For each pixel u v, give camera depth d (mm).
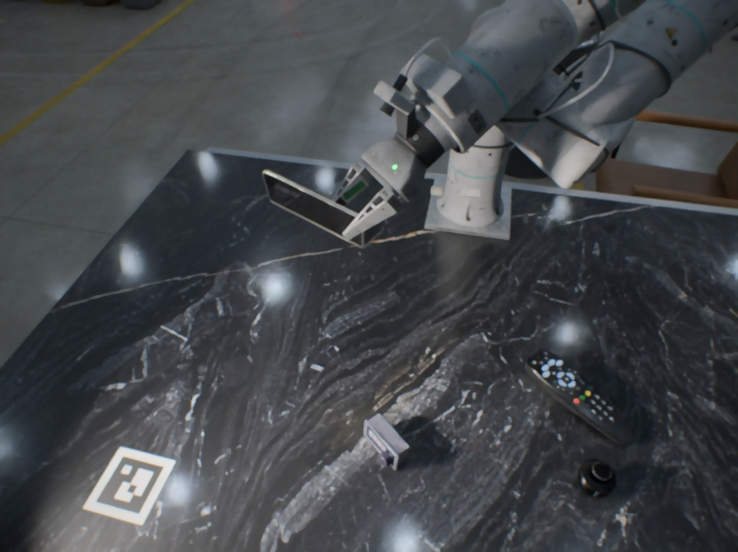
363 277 1081
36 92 3701
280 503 756
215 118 3405
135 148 3154
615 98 642
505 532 725
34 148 3167
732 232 1168
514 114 677
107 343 967
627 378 900
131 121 3389
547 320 994
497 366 921
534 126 667
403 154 627
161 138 3233
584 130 645
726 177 1970
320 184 1317
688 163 2971
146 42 4328
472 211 1159
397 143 642
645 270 1086
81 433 838
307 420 850
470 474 783
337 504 754
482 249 1138
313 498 761
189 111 3476
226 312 1017
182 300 1041
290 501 758
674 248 1133
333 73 3865
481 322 992
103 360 940
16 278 2375
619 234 1168
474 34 608
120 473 790
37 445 825
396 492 765
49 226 2636
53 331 989
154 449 817
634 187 1694
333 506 752
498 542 715
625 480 774
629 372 908
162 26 4582
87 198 2801
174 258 1129
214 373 917
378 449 807
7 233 2601
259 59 4059
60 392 893
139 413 863
